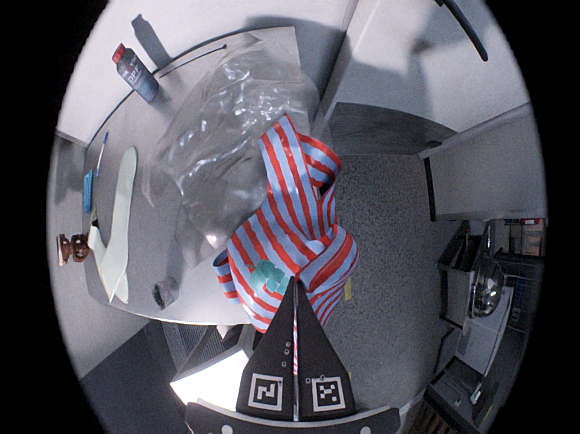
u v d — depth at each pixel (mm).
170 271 246
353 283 1061
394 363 1107
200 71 253
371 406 1087
